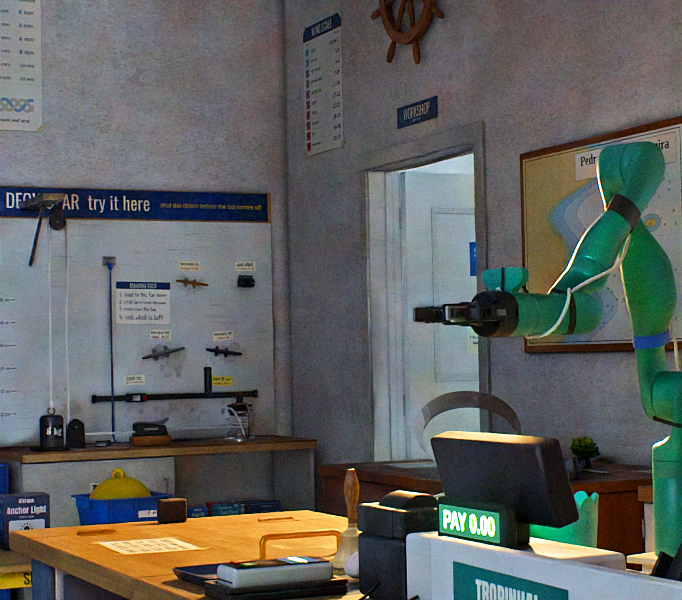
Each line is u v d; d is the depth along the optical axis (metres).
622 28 5.099
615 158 2.763
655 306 2.789
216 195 7.371
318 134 7.228
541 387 5.548
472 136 5.946
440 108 6.198
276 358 7.518
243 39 7.504
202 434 7.298
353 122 6.908
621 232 2.703
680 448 2.797
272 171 7.546
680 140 4.794
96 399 7.065
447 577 1.679
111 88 7.203
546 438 1.876
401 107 6.486
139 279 7.190
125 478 5.127
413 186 6.826
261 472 7.427
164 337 7.232
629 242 2.795
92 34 7.172
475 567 1.624
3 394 6.892
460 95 6.054
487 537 1.918
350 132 6.936
